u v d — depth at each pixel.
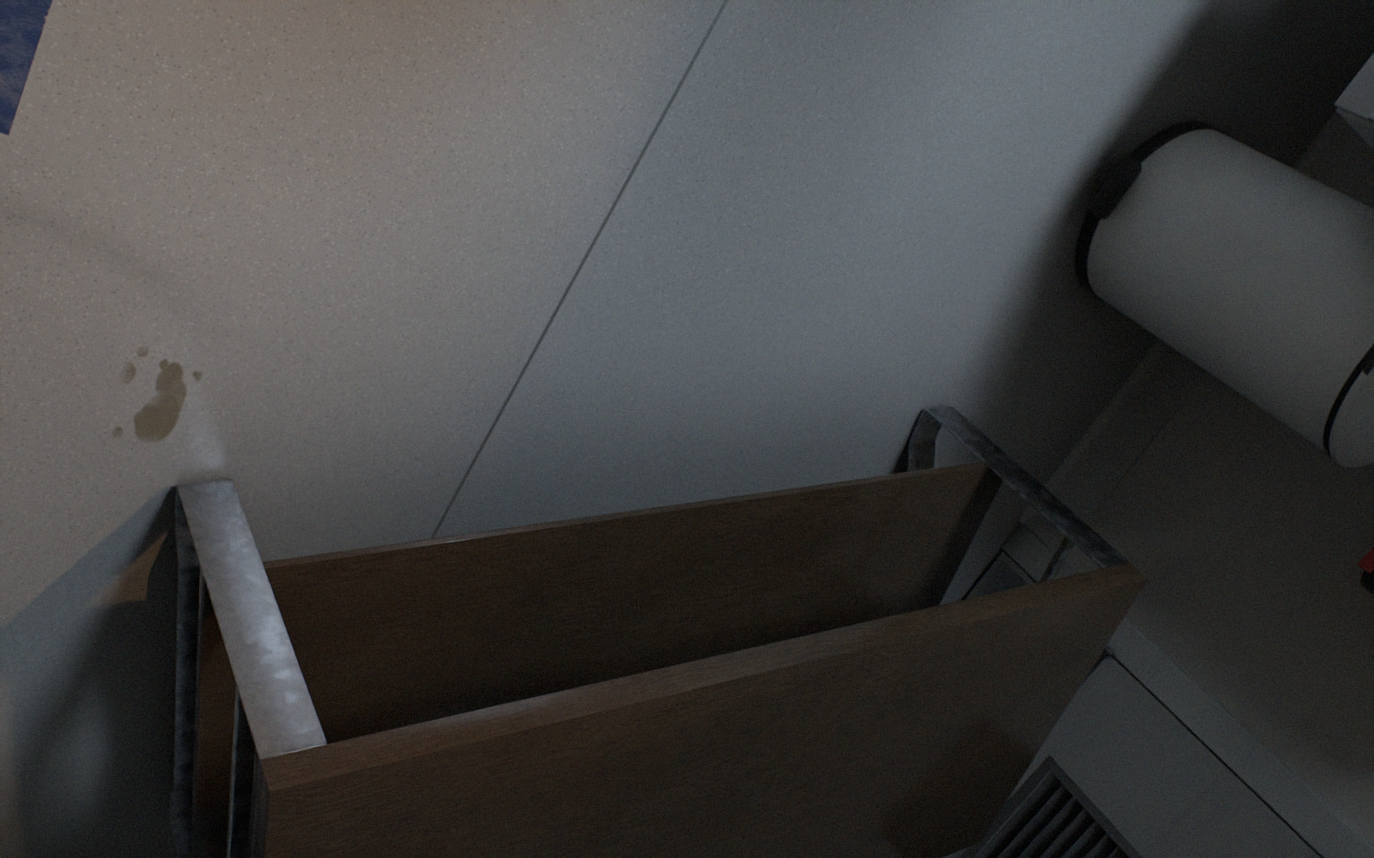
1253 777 1.855
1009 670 1.548
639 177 1.318
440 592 1.333
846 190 1.487
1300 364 1.502
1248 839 1.847
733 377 1.597
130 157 1.036
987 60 1.470
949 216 1.613
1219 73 1.711
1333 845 1.755
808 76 1.347
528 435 1.476
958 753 1.636
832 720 1.385
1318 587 1.840
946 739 1.585
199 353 1.184
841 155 1.447
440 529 1.501
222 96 1.042
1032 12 1.457
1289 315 1.508
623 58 1.216
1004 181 1.624
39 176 1.008
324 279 1.202
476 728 1.076
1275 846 1.816
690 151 1.330
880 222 1.553
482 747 1.074
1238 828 1.861
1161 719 1.980
